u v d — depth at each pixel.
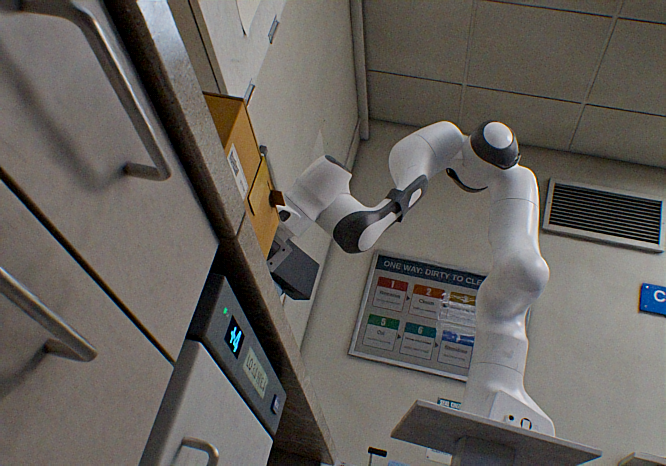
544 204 3.960
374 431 3.478
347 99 3.644
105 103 0.469
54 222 0.439
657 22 3.139
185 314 0.681
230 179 0.686
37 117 0.402
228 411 0.868
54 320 0.391
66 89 0.424
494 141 1.609
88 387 0.522
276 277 1.637
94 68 0.449
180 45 0.526
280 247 1.504
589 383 3.504
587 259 3.796
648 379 3.492
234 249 0.759
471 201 4.003
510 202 1.620
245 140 0.891
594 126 3.839
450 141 1.663
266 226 1.055
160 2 0.484
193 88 0.563
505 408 1.410
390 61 3.801
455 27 3.464
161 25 0.491
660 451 3.340
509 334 1.486
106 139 0.479
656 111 3.617
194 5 1.145
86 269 0.497
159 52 0.496
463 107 3.992
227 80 1.320
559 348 3.593
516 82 3.694
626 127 3.781
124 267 0.540
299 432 1.602
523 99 3.795
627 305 3.667
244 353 0.887
